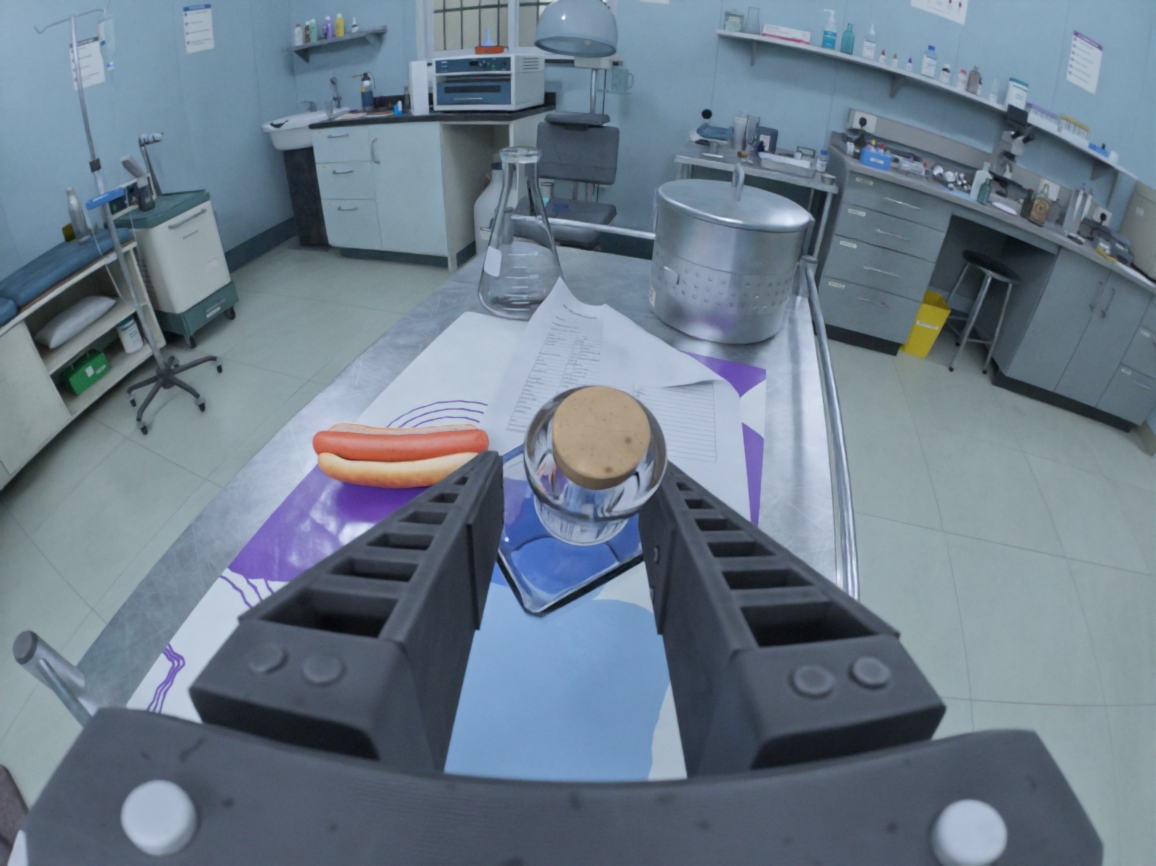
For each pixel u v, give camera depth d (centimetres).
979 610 116.8
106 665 22.0
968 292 231.3
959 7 147.7
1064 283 162.2
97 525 125.5
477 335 52.5
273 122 257.5
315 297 247.9
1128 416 177.8
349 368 47.6
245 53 225.3
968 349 238.3
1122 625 102.6
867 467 163.3
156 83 178.1
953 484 157.1
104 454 151.0
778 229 44.5
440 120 213.8
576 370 48.0
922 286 193.7
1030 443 176.6
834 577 31.1
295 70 268.2
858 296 206.3
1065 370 183.9
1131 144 139.4
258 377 191.8
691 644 6.7
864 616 5.3
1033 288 178.1
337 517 33.5
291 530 32.3
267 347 209.9
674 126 239.8
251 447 159.8
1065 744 79.3
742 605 5.8
